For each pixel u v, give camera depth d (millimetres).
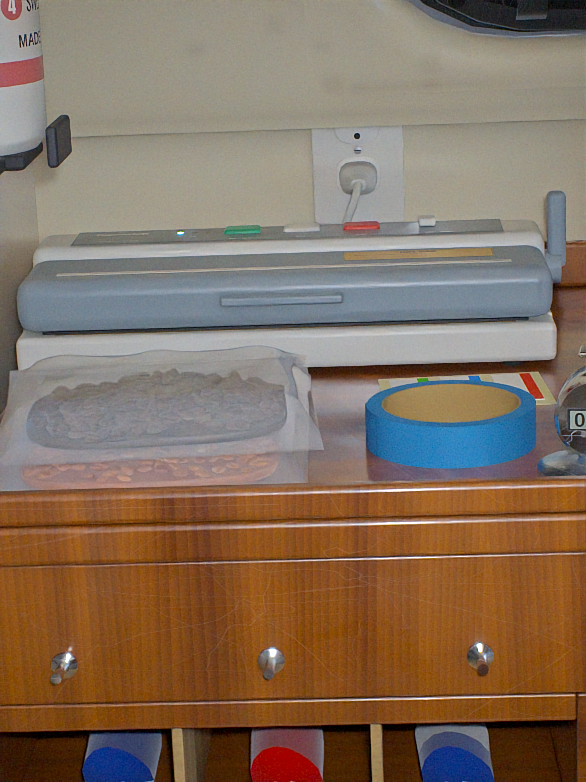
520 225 1357
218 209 1503
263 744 1109
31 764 1186
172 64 1438
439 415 1160
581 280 1493
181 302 1267
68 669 1036
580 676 1027
